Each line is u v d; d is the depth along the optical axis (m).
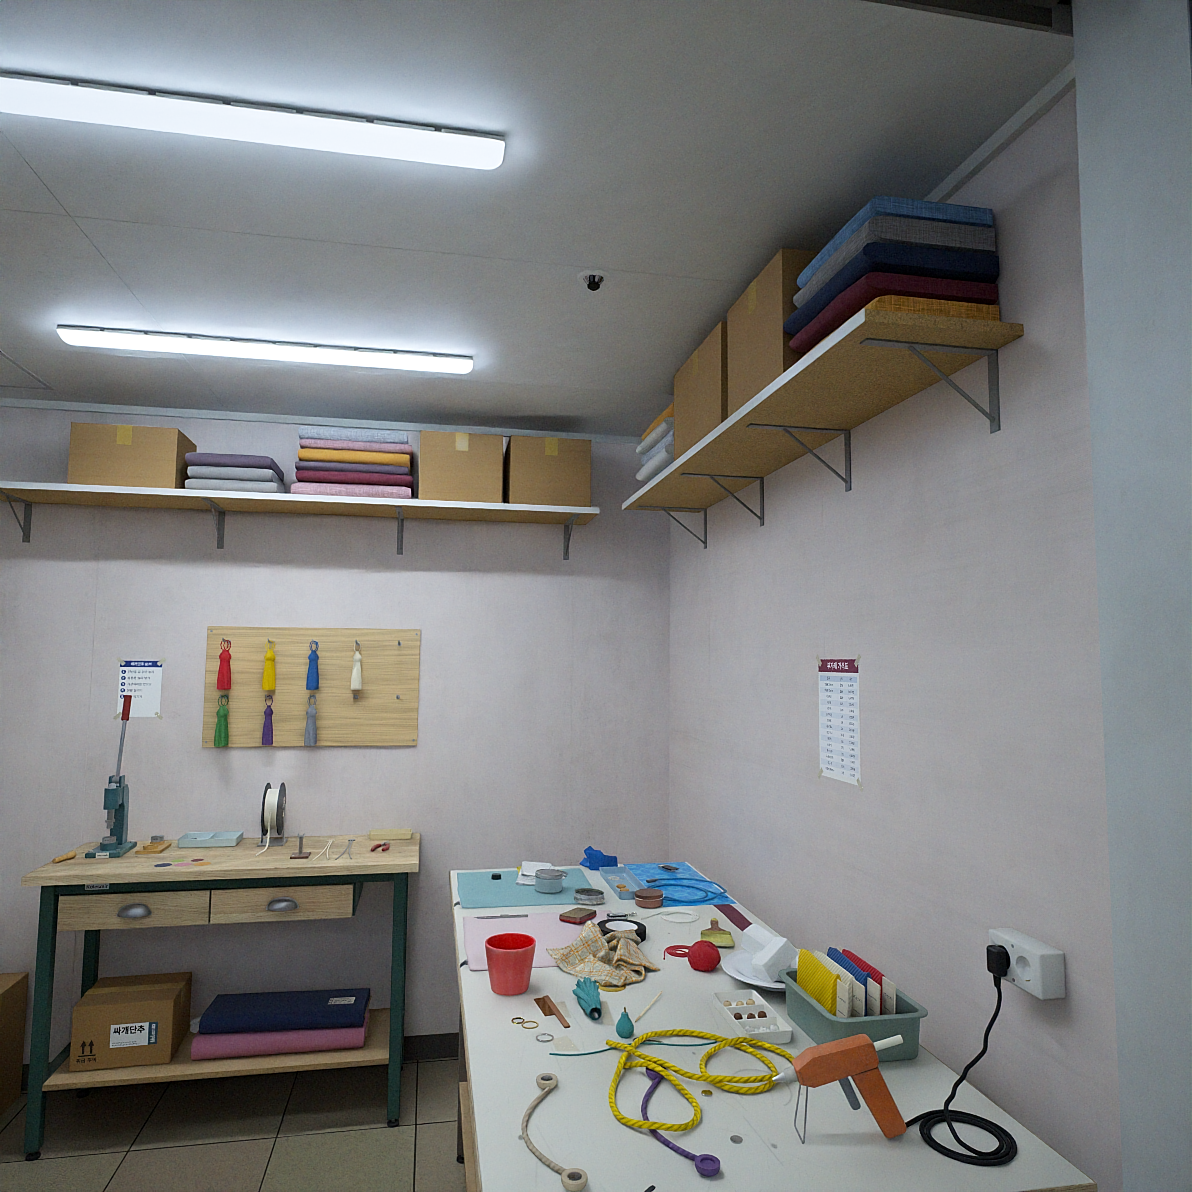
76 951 3.049
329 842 3.098
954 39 1.297
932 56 1.333
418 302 2.269
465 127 1.522
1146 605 1.076
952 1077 1.382
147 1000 2.743
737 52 1.329
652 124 1.508
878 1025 1.428
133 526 3.206
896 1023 1.435
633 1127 1.225
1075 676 1.323
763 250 1.965
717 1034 1.534
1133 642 1.095
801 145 1.566
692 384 2.439
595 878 2.630
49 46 1.330
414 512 3.272
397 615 3.365
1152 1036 1.051
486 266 2.058
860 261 1.481
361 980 3.225
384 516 3.370
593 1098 1.305
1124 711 1.106
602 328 2.434
